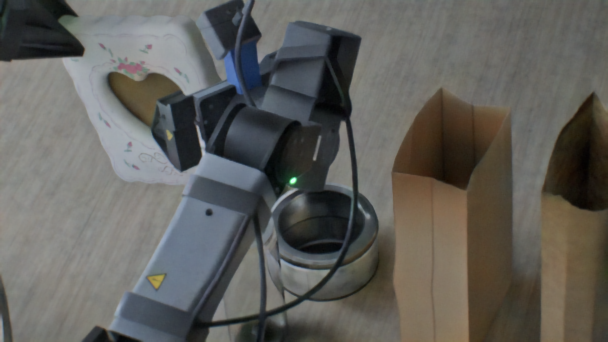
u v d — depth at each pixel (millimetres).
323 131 1561
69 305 2027
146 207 2128
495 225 1871
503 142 1828
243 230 1432
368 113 2216
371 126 2200
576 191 1709
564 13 2324
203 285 1420
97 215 2124
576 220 1578
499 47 2286
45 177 2175
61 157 2197
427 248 1830
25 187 2165
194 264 1431
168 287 1424
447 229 1796
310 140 1510
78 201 2142
